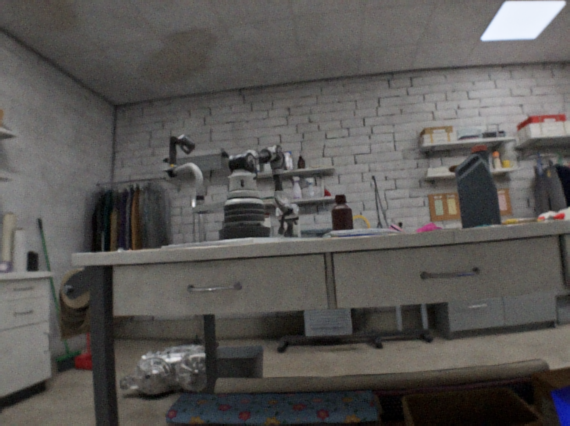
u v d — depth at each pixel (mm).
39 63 2932
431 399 1095
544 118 3243
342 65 3635
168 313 879
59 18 2503
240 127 3936
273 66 3569
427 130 3470
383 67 3722
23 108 2742
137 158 4018
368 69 3750
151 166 3982
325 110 3857
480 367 1426
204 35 2965
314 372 2410
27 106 2787
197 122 4003
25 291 2012
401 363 2450
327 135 3810
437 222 3534
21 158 2705
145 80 3639
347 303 836
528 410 899
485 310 2897
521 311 2859
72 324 1006
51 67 3089
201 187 1259
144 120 4086
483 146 1399
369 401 1028
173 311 879
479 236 775
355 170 3713
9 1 2200
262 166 3834
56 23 2554
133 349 3228
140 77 3565
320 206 3692
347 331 2997
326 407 1010
